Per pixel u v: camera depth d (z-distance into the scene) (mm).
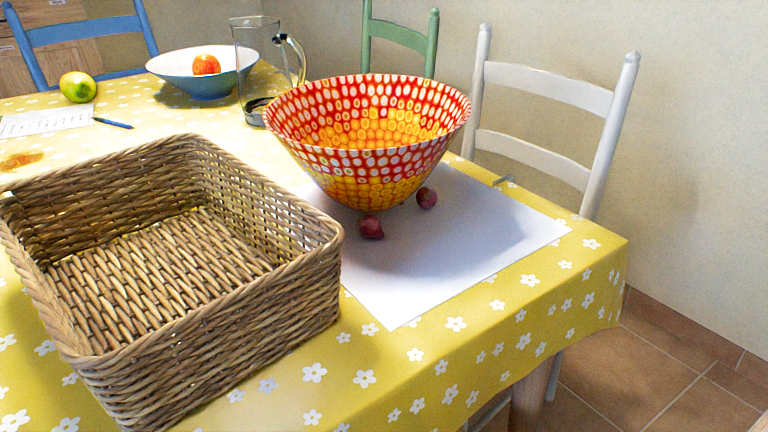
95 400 526
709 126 1300
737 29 1183
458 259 701
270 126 687
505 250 715
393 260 702
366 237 736
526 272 677
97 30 1609
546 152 1112
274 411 508
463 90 1968
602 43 1451
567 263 691
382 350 570
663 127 1393
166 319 612
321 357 564
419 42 1371
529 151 1147
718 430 1313
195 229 774
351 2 2372
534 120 1739
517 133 1821
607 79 1475
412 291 648
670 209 1458
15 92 2278
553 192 1780
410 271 681
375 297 640
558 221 777
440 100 812
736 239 1343
